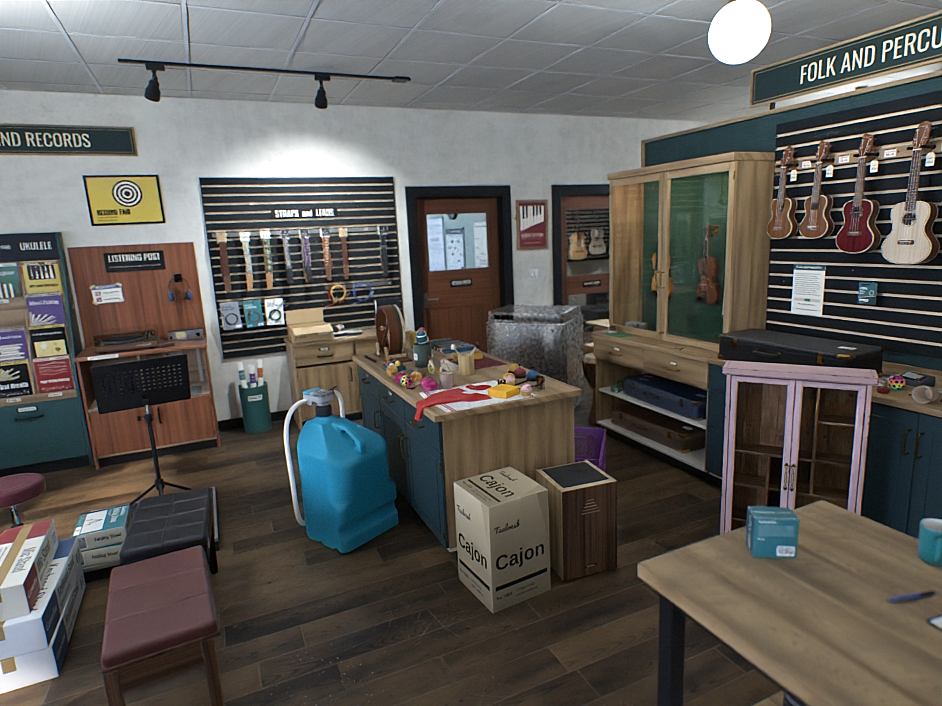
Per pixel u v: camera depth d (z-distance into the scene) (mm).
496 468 3035
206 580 2134
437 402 2959
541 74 4666
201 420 4851
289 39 3580
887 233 3065
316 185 5418
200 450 4909
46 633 2342
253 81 4484
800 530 1704
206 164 5017
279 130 5214
